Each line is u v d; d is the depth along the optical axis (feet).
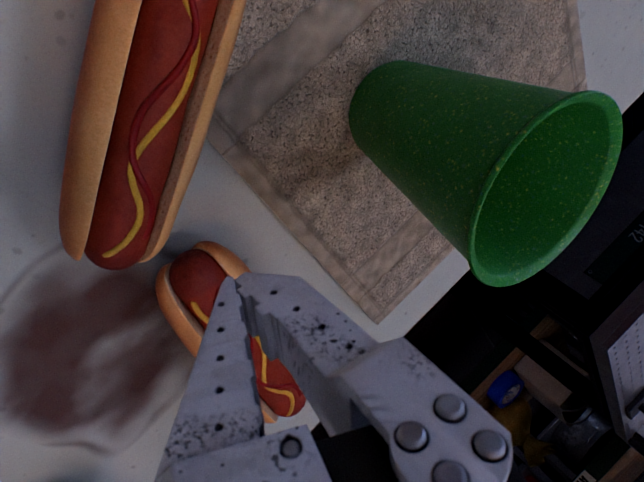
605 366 3.040
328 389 0.415
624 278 2.959
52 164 0.705
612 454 4.819
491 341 7.654
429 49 0.942
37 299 0.784
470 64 1.016
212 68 0.632
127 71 0.613
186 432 0.387
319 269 1.093
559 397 5.544
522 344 4.871
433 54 0.953
